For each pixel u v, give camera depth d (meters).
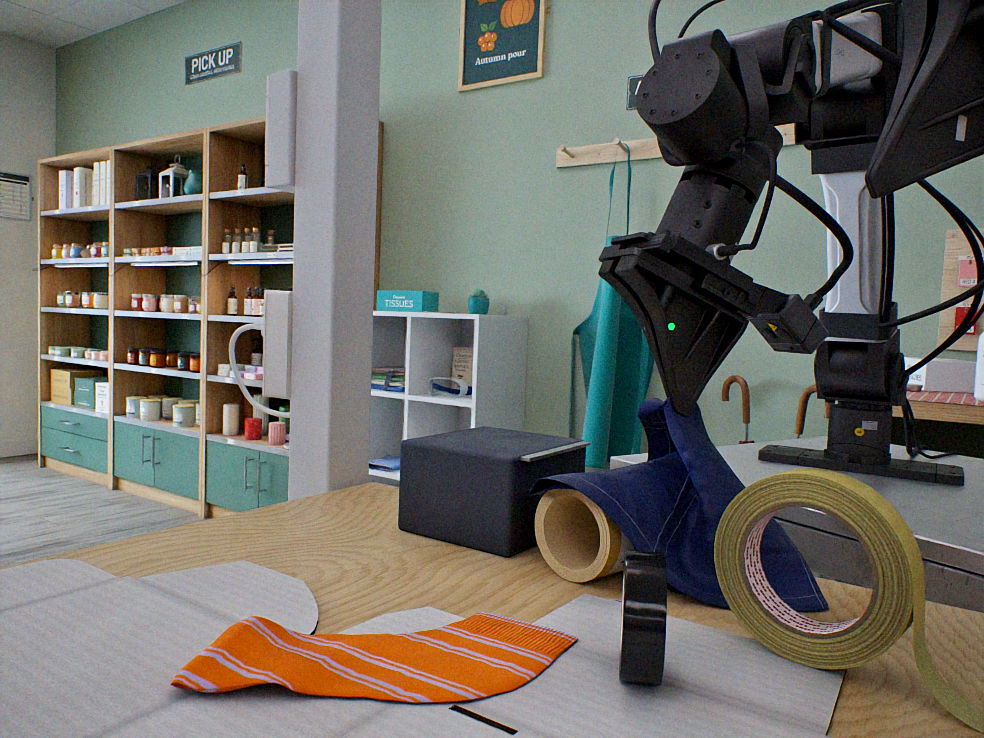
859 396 0.825
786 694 0.345
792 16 2.289
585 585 0.487
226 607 0.421
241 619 0.405
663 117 0.458
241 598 0.435
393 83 3.232
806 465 0.809
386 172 3.272
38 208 4.463
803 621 0.388
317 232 0.722
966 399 1.595
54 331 4.574
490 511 0.540
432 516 0.572
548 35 2.783
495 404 2.721
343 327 0.728
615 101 2.636
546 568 0.517
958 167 2.054
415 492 0.581
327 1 0.704
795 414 2.321
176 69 4.151
